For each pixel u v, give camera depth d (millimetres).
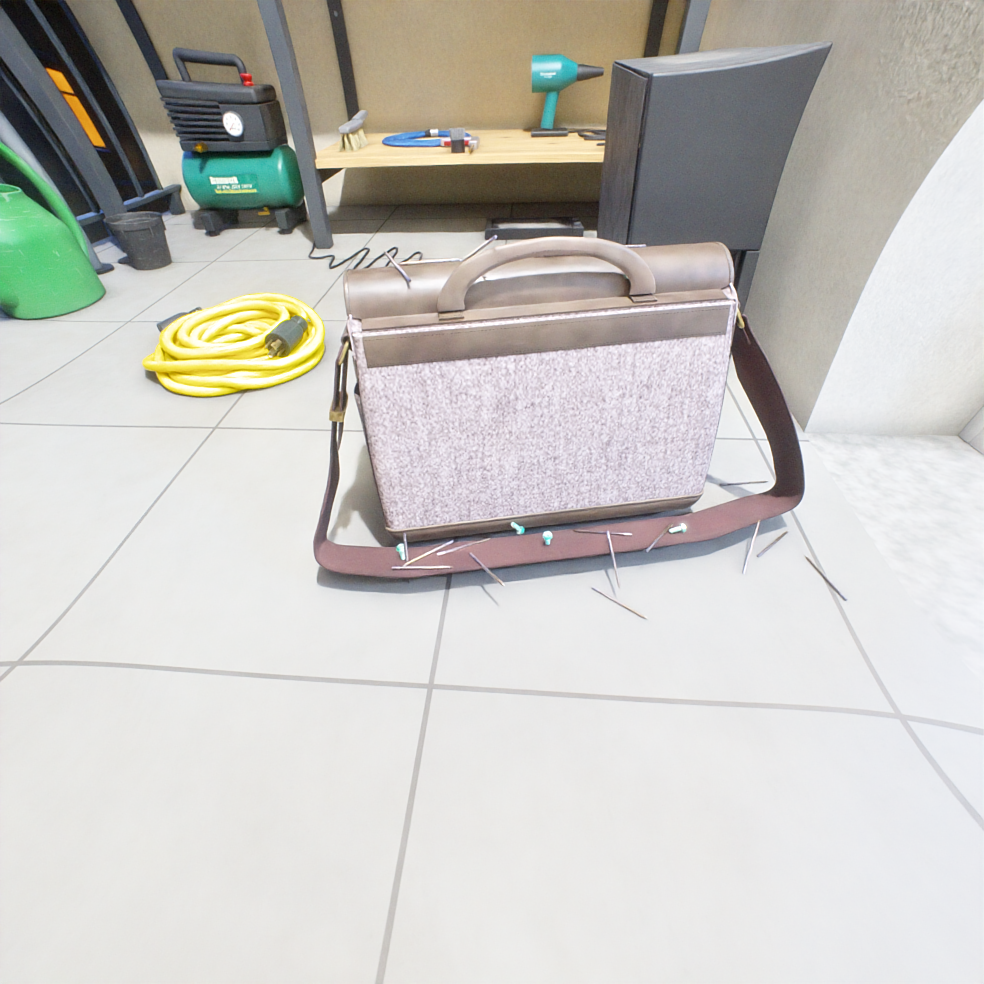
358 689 485
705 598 549
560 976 336
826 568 572
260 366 887
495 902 362
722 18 1203
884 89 648
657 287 504
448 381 500
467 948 345
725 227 753
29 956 373
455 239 1538
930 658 490
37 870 400
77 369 996
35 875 398
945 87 574
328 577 587
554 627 528
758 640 509
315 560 607
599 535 584
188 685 493
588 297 500
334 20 1577
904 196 583
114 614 558
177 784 427
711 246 516
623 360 512
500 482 562
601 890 365
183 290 1301
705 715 455
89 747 454
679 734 444
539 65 1448
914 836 393
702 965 341
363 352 479
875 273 618
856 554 586
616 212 898
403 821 402
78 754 451
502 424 527
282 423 827
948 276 618
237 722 465
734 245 768
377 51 1615
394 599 561
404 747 444
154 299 1262
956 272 615
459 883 370
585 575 577
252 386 895
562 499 586
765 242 903
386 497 555
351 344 479
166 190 1833
